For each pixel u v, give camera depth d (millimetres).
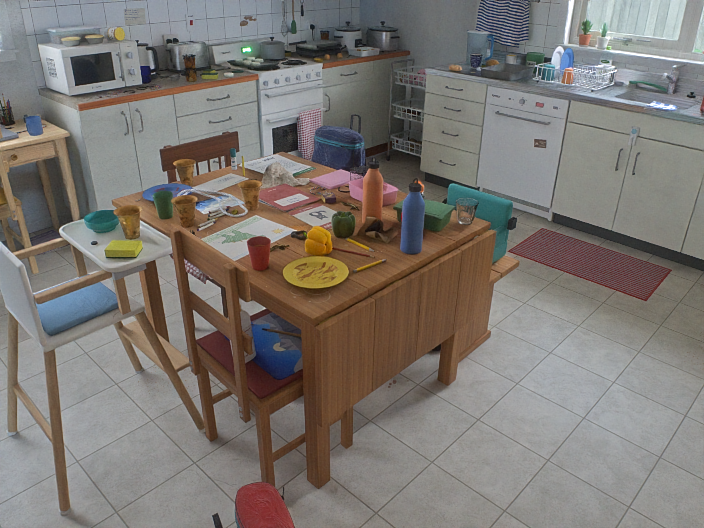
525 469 2049
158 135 3537
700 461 2076
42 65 3370
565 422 2260
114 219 1982
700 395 2399
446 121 4220
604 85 3594
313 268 1796
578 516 1871
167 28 3940
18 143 3007
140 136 3452
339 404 1748
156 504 1897
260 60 4151
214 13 4159
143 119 3429
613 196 3533
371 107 4868
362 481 1998
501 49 4348
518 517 1870
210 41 4214
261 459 1832
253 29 4446
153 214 2162
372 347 1774
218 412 2291
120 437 2160
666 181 3280
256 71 3952
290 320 1733
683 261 3432
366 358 1770
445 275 1956
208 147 2548
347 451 2120
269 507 1407
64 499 1835
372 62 4691
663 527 1829
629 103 3270
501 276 2416
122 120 3336
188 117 3646
